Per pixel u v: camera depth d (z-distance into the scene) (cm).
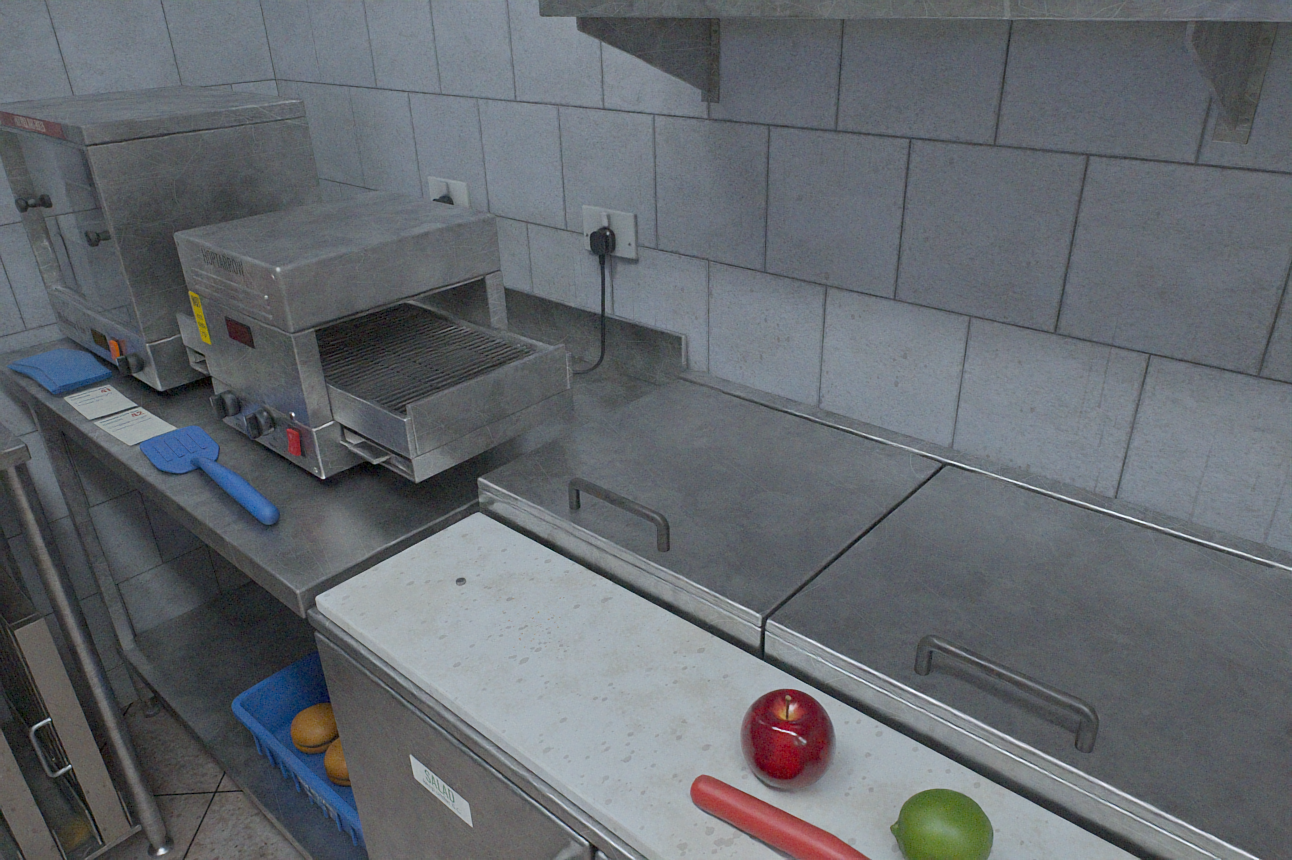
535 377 120.7
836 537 100.5
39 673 147.8
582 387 150.1
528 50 144.7
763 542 100.0
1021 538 99.4
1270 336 90.6
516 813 83.2
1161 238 93.9
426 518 114.7
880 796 74.2
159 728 206.5
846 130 113.1
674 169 133.5
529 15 141.8
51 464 180.4
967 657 76.6
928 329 115.3
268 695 173.1
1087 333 102.3
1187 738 73.2
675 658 89.9
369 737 102.4
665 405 132.6
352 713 103.4
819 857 66.1
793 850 67.4
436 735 89.2
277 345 114.7
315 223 126.8
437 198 173.1
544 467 116.7
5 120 150.6
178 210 142.0
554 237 156.4
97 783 160.6
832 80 112.0
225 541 112.0
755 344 135.1
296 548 109.3
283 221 128.4
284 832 158.1
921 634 85.5
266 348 117.2
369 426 112.9
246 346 121.3
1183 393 97.8
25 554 187.5
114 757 164.1
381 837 112.6
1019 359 108.7
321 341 133.6
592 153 143.3
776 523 103.4
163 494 122.8
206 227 126.4
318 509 117.3
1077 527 101.0
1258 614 86.8
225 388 131.8
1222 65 74.7
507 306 169.6
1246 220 88.4
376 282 118.0
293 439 120.0
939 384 117.1
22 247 171.9
